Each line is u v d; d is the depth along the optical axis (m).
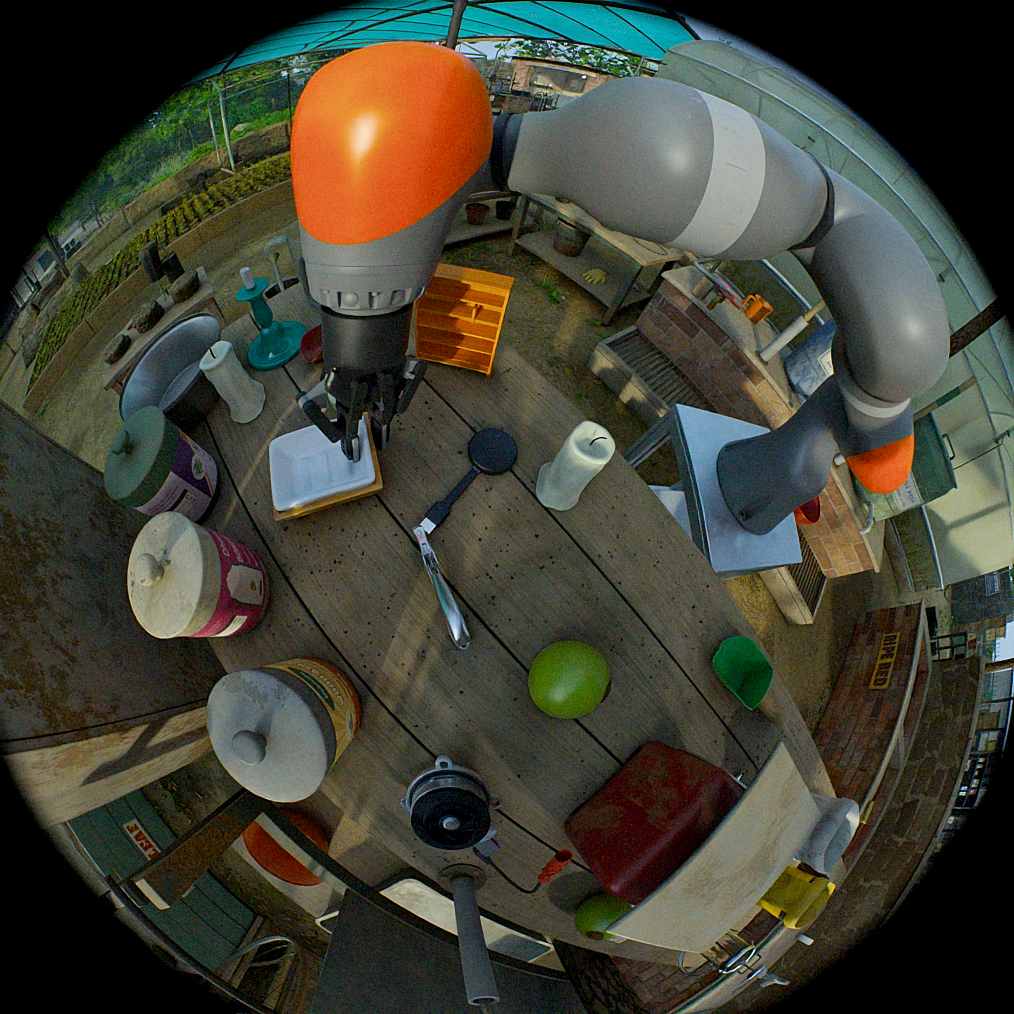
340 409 0.289
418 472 0.382
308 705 0.191
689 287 1.090
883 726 0.782
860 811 0.534
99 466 0.916
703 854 0.138
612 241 1.161
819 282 0.145
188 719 0.312
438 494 0.379
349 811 0.270
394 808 0.281
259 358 0.374
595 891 0.276
